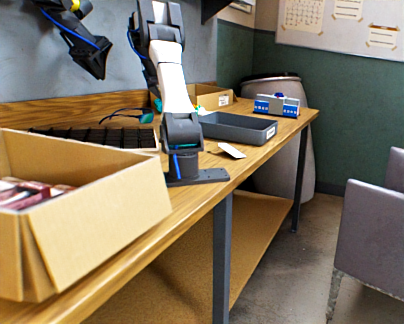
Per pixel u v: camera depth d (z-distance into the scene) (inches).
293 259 70.10
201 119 43.18
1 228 12.63
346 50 91.16
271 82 79.78
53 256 13.60
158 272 49.07
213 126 40.02
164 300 44.09
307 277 65.06
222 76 78.57
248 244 59.34
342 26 89.30
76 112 40.16
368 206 45.89
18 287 13.08
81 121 39.95
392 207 44.22
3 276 13.06
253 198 77.63
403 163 67.03
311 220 87.81
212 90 64.06
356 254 48.75
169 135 25.44
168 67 27.50
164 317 41.45
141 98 51.02
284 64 94.94
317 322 54.36
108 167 20.93
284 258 69.98
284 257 70.32
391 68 91.44
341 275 51.79
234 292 47.34
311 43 91.78
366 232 46.97
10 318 13.07
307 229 82.99
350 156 101.20
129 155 20.44
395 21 87.17
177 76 27.67
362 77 93.25
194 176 27.17
